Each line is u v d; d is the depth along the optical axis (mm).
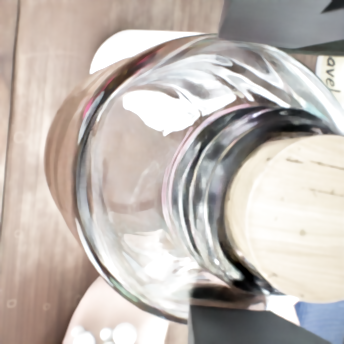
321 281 74
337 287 74
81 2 356
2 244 344
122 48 356
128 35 362
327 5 87
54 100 353
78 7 355
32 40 340
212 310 102
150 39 351
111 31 372
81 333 350
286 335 96
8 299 350
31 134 346
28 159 347
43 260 361
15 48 337
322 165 73
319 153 73
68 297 375
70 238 371
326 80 495
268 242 73
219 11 426
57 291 370
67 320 377
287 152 73
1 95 332
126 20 378
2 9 327
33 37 340
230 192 80
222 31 99
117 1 372
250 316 102
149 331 345
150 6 388
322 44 415
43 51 345
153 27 391
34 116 346
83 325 365
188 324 102
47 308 367
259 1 85
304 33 97
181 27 406
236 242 80
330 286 74
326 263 74
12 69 335
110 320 356
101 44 368
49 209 359
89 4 360
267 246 73
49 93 350
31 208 352
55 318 371
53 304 369
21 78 338
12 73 335
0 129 334
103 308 362
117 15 373
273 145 78
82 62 361
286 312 430
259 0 84
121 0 373
